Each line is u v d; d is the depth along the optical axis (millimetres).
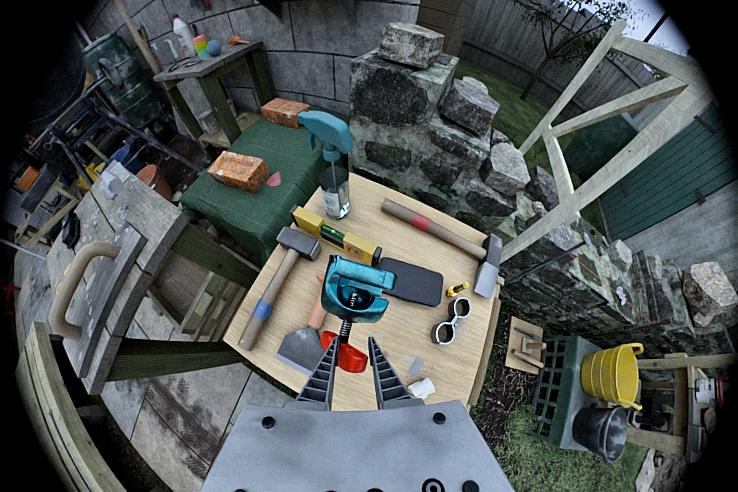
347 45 561
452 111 395
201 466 514
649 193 864
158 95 1017
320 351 342
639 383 517
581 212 1406
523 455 639
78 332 126
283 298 388
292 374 334
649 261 520
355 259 435
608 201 1368
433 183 574
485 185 512
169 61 734
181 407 609
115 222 225
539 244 547
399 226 478
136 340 245
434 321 398
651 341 478
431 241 471
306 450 56
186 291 511
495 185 493
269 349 347
